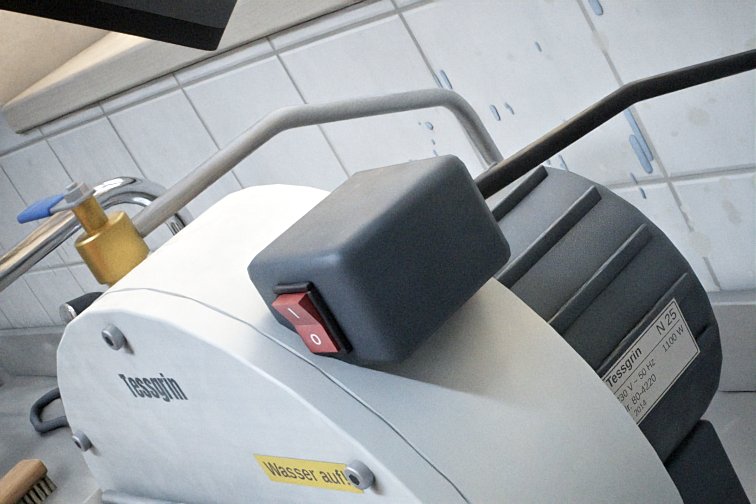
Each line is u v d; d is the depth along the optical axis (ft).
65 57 4.500
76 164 4.265
